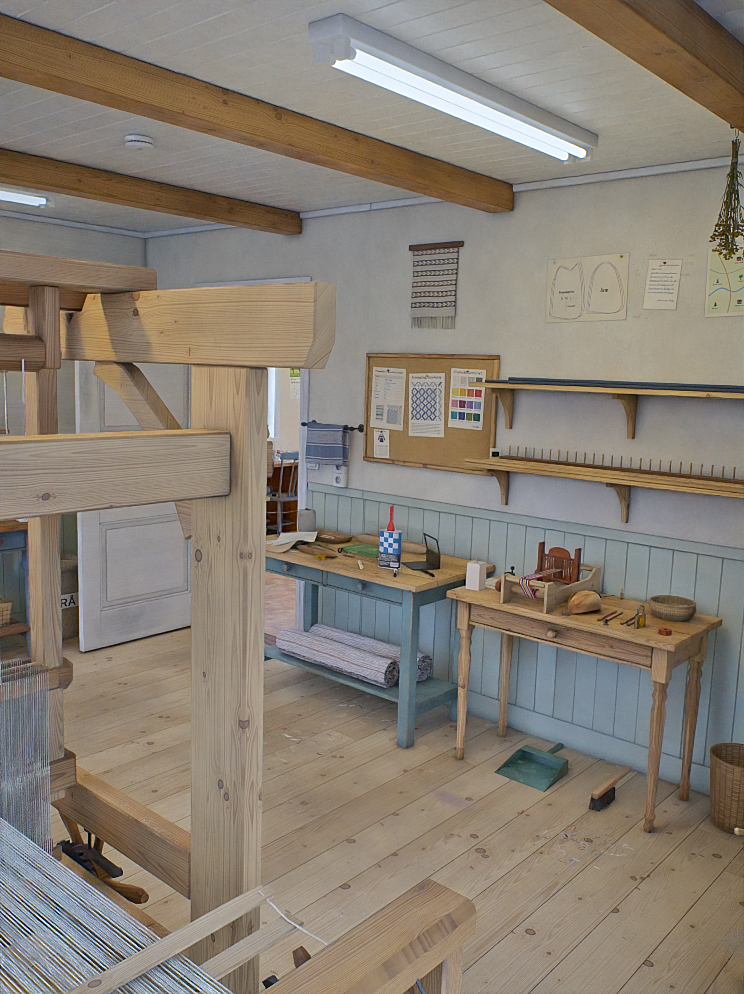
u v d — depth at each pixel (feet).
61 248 16.610
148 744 12.055
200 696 4.772
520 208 12.166
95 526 15.532
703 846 9.889
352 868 9.229
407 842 9.772
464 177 11.282
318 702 13.761
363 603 14.817
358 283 14.255
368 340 14.222
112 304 4.996
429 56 7.264
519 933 8.248
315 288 3.933
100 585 15.764
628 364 11.326
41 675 4.772
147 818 5.347
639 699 11.640
